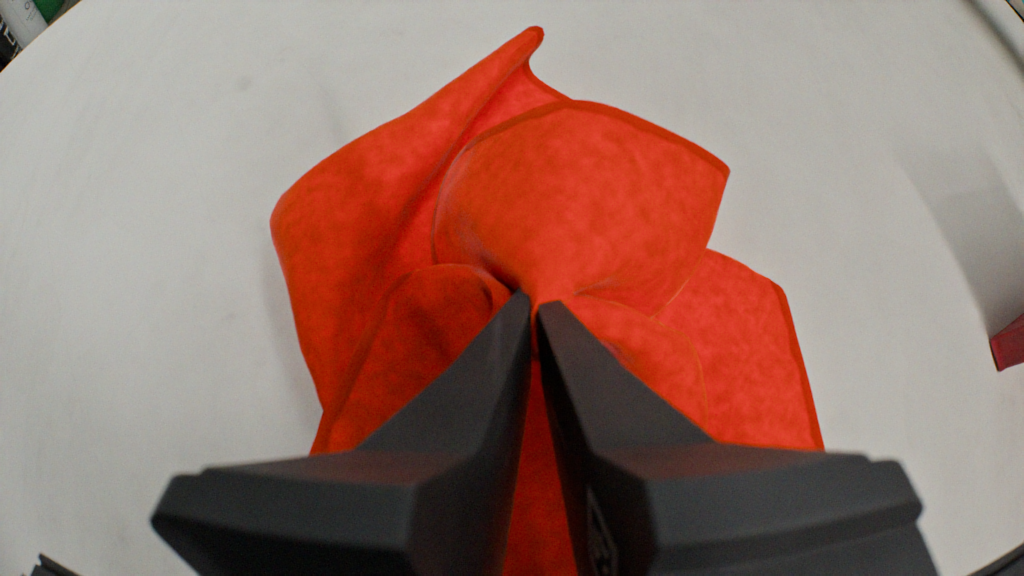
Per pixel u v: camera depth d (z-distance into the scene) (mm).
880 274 155
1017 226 168
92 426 128
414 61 180
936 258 159
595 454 56
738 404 138
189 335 141
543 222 105
